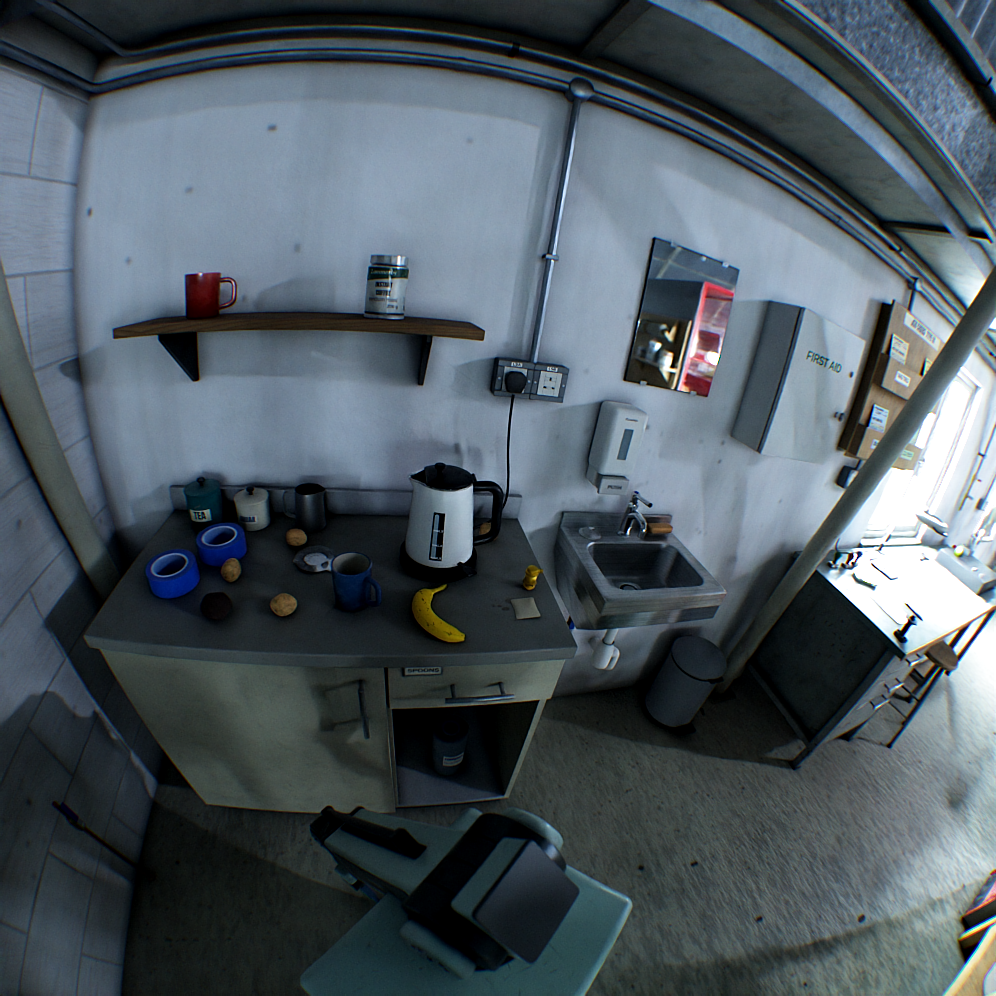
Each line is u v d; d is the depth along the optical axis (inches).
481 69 24.07
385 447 42.00
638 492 48.65
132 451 35.12
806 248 38.28
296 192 27.83
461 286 35.58
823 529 52.16
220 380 34.56
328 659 27.54
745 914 36.02
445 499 33.79
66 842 19.90
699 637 65.45
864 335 46.00
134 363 31.02
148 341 30.50
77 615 30.55
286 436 39.02
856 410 51.25
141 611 26.08
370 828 17.19
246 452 38.75
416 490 34.62
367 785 39.15
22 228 15.64
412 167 28.99
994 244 22.08
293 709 30.78
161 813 37.13
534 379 39.66
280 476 40.91
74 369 28.25
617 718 66.67
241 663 26.28
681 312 40.24
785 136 28.22
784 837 45.95
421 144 27.98
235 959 25.13
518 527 46.92
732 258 38.07
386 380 38.63
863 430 49.99
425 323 30.10
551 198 32.60
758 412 45.00
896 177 24.37
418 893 11.64
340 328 28.33
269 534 38.35
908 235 35.17
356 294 33.93
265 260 30.27
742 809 51.13
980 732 58.54
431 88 25.16
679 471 51.06
